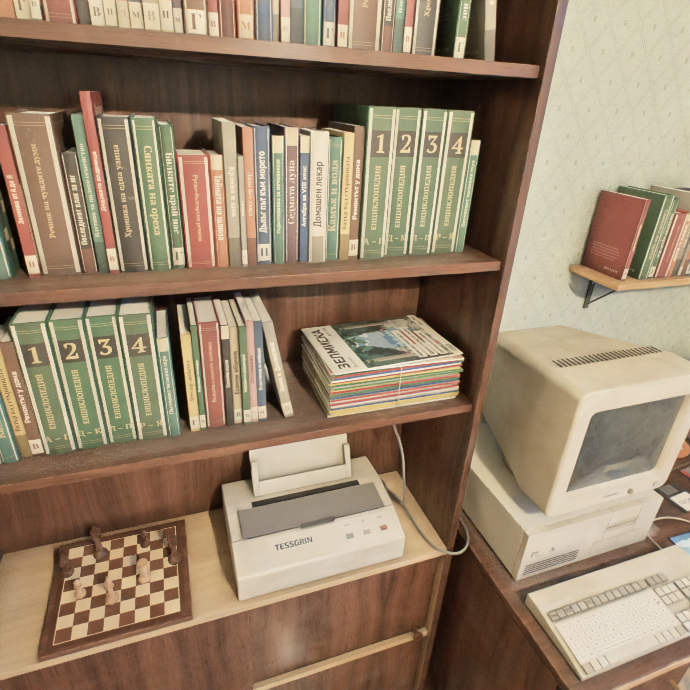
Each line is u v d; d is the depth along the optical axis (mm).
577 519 1105
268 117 907
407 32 716
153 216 706
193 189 709
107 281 694
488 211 901
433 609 1307
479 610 1196
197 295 1010
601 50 1101
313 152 742
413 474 1334
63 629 961
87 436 825
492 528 1184
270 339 858
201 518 1246
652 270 1254
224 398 889
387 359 962
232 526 1096
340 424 933
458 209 880
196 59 730
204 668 1102
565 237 1303
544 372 999
